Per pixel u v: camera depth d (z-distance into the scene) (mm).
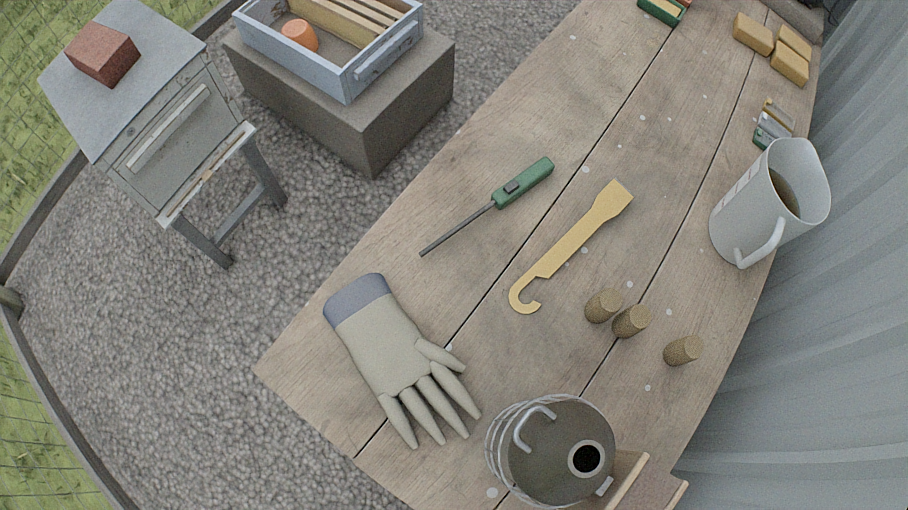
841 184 790
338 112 1363
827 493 370
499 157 741
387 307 639
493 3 1924
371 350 615
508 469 457
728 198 635
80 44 852
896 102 587
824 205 515
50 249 1537
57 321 1434
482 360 637
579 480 351
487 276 677
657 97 789
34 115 1765
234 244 1545
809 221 544
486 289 671
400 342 620
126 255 1530
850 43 963
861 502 297
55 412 1163
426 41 1458
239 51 1462
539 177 703
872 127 685
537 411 397
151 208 1072
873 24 819
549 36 833
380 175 1629
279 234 1557
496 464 571
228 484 1274
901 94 564
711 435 795
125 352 1408
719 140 762
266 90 1586
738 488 580
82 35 864
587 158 742
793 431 538
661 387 619
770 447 573
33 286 1480
